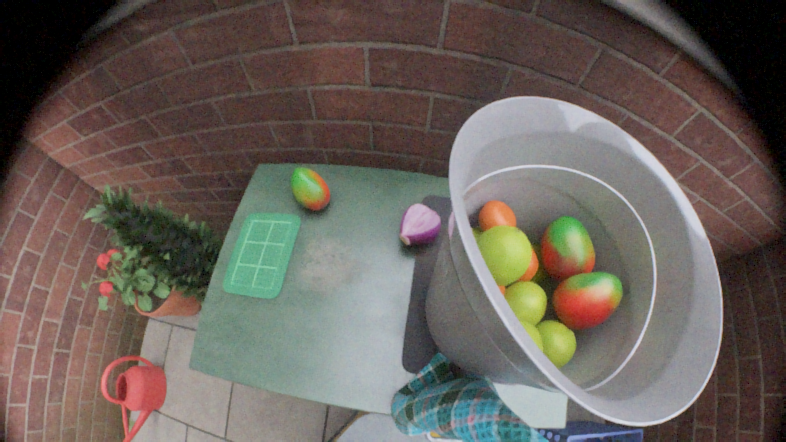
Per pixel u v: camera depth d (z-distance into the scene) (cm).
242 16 19.6
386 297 41.3
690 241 14.6
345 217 44.9
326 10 20.3
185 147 45.1
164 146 43.7
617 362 19.6
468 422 16.8
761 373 29.1
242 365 38.1
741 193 23.9
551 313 37.8
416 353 38.9
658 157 28.7
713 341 11.5
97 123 31.4
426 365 38.5
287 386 37.6
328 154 49.0
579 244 24.9
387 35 23.8
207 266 61.3
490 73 26.9
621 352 20.2
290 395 37.3
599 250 26.3
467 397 20.0
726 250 39.7
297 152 48.7
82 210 54.0
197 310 97.5
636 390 13.8
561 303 25.5
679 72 14.8
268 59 27.1
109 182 54.8
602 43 17.0
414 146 44.4
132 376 73.8
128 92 26.9
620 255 23.4
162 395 86.8
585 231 25.3
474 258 12.0
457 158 14.1
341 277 42.0
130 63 21.4
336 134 43.3
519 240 22.8
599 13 13.8
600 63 19.6
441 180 47.4
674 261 16.6
